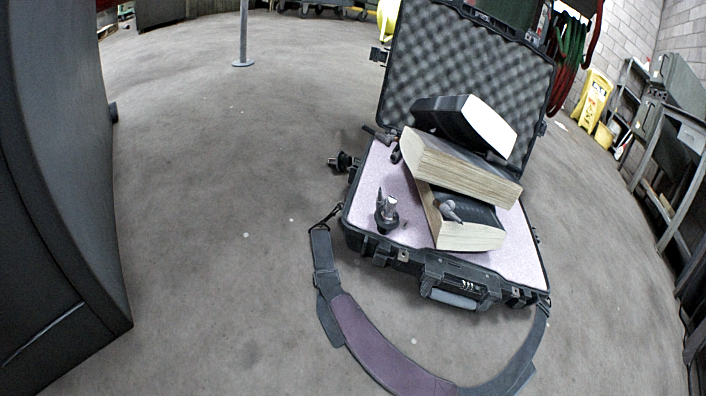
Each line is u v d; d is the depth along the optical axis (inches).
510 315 12.79
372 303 12.33
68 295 4.93
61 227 4.21
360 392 9.22
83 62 8.23
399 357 10.35
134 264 10.40
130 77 29.05
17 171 2.22
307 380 9.22
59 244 4.23
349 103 29.13
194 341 9.03
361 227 12.81
